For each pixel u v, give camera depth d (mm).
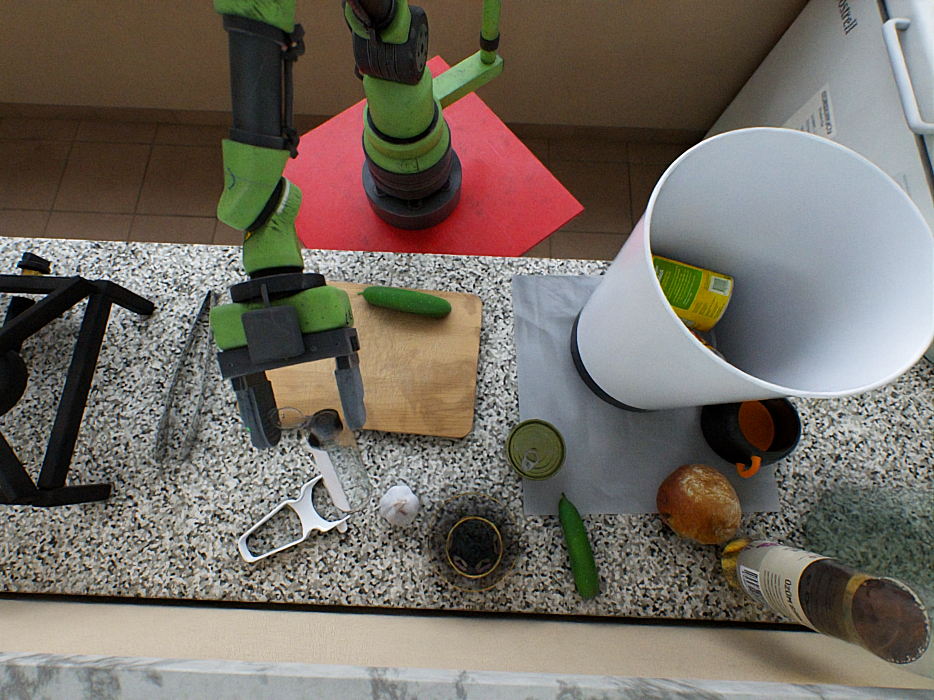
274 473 573
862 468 582
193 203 1648
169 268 647
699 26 1275
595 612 534
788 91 1149
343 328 304
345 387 313
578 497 568
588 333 522
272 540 551
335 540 552
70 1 1276
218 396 598
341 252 657
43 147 1707
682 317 516
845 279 402
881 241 368
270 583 539
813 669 438
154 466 574
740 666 438
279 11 253
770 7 1215
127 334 620
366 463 577
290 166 771
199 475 571
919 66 810
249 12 245
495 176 770
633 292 370
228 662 347
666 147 1735
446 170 673
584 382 602
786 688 342
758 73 1271
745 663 445
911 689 348
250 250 302
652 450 584
